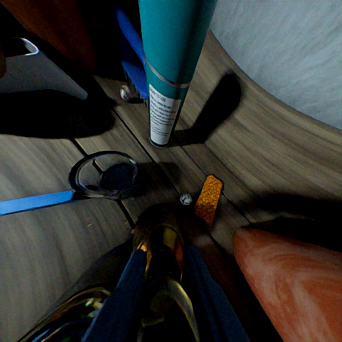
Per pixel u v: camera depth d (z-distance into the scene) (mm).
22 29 220
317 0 131
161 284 60
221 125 205
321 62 137
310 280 109
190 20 72
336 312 99
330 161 149
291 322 116
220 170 242
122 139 191
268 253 133
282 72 150
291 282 115
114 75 260
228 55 166
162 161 199
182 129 265
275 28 146
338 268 109
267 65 155
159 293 59
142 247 77
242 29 161
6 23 214
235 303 145
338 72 135
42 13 181
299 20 137
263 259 134
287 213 220
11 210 102
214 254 157
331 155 146
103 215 134
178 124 268
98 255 120
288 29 141
